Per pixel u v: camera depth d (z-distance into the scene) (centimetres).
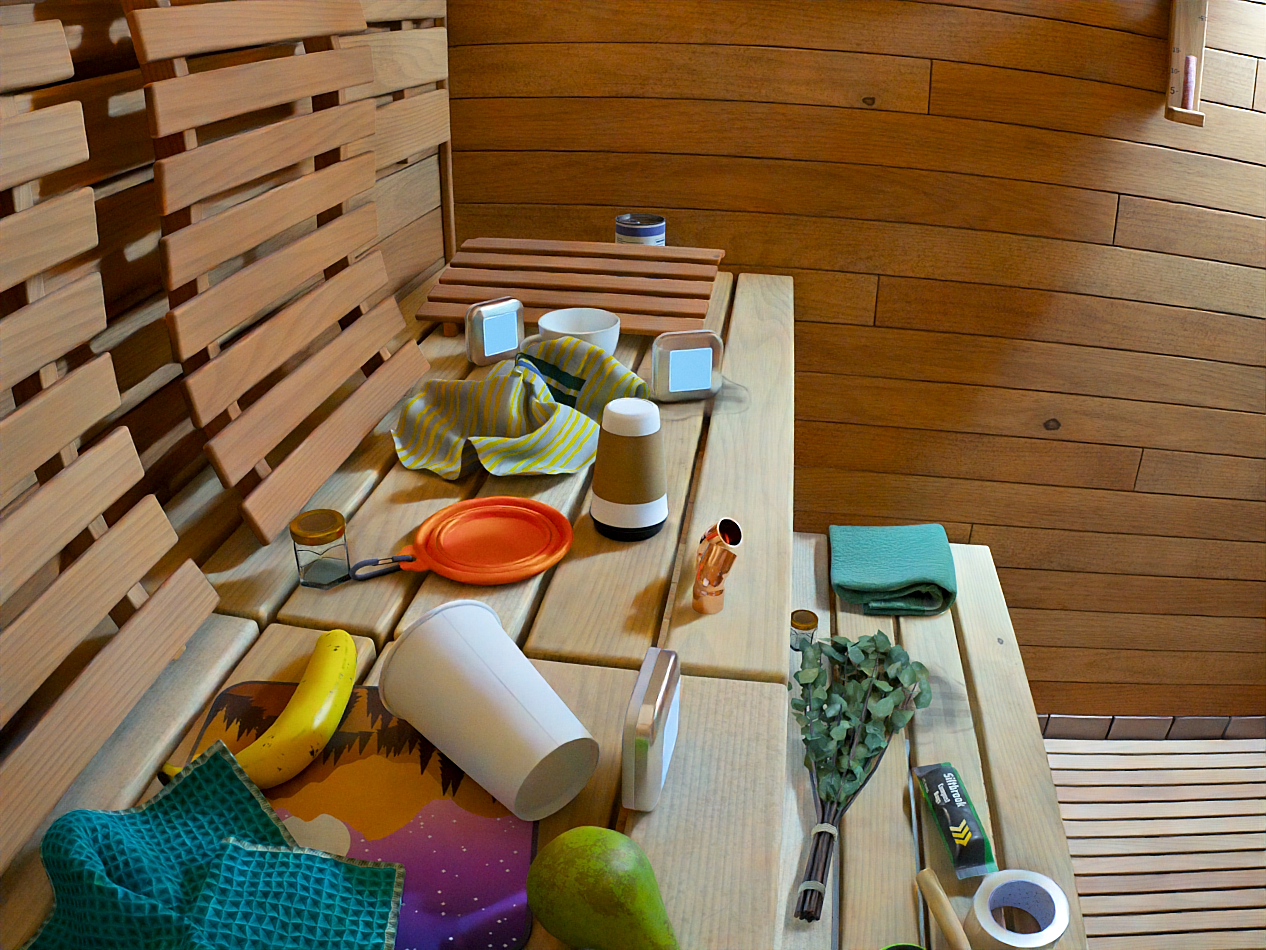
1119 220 137.8
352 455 93.0
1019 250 143.4
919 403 158.0
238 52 82.4
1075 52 127.6
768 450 94.1
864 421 161.2
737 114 142.1
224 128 82.1
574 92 144.6
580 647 66.1
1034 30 127.5
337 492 86.2
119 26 63.5
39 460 52.4
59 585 53.3
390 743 56.5
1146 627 169.5
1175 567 162.8
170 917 39.9
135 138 68.8
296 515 80.3
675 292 124.1
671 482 88.1
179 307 67.6
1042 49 128.5
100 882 39.8
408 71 124.5
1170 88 123.6
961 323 150.6
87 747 51.1
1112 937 136.0
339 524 71.4
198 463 90.8
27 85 46.5
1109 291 143.3
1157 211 135.7
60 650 51.9
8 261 47.0
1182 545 160.6
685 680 62.9
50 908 42.7
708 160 146.1
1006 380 153.4
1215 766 170.2
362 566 71.6
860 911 96.6
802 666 127.9
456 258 134.3
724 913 45.6
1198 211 134.1
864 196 144.4
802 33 134.7
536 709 50.2
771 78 138.7
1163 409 150.1
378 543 78.3
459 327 125.1
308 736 53.2
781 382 110.2
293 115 95.1
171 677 61.5
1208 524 157.7
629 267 129.3
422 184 145.4
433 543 76.3
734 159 145.4
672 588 182.8
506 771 48.4
